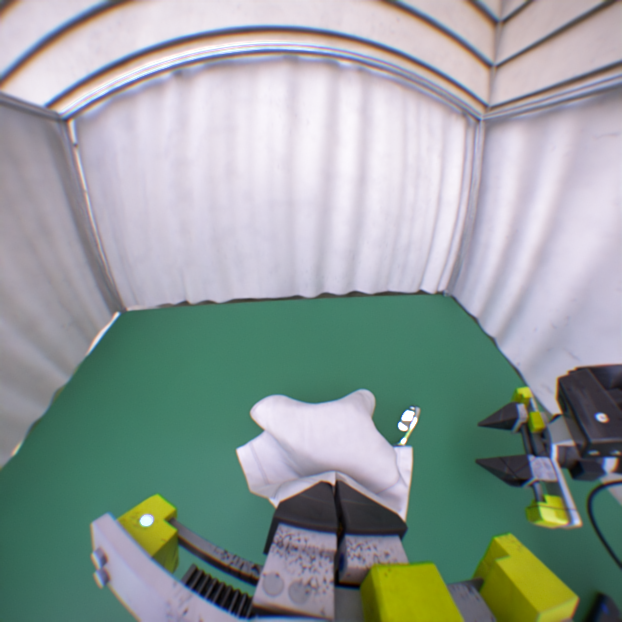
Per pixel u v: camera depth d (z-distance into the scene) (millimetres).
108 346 281
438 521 78
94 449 94
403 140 273
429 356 326
